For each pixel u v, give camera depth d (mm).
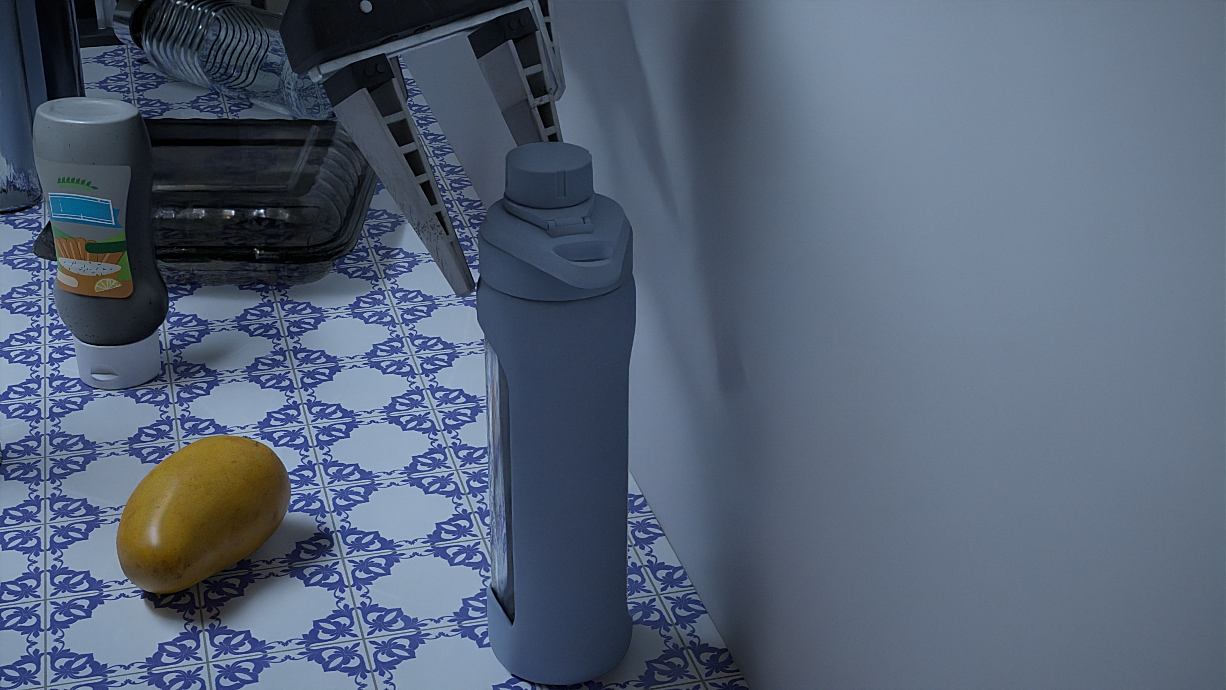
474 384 1194
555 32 945
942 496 656
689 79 893
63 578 995
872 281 697
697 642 945
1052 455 571
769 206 801
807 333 773
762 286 822
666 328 983
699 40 870
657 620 962
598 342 831
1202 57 467
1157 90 490
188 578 951
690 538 985
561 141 881
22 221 1431
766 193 803
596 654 905
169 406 1167
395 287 1326
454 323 1274
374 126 828
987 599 630
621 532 887
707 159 879
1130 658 538
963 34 598
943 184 626
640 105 983
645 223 1000
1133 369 518
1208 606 494
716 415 913
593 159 1097
